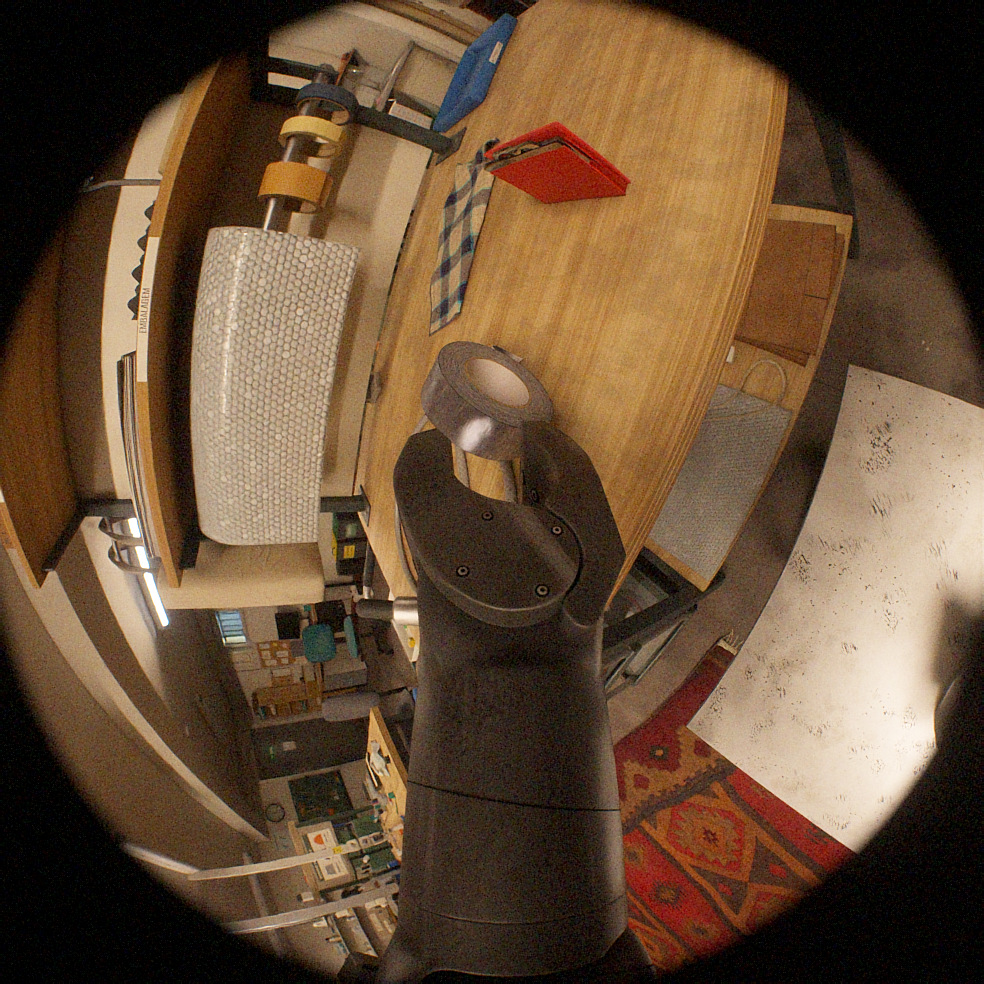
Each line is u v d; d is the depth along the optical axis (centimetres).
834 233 39.4
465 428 23.8
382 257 54.2
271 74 119.6
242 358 35.3
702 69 11.6
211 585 49.4
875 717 13.0
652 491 21.4
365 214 48.2
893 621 13.5
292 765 397.3
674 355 19.4
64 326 26.9
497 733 7.4
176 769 135.8
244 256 29.3
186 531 48.0
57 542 31.2
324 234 46.7
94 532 119.3
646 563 114.8
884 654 13.7
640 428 21.9
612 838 5.9
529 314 30.7
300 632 408.6
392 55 139.1
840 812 12.4
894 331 45.8
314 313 53.5
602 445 24.6
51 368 26.7
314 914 106.9
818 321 47.8
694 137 14.6
